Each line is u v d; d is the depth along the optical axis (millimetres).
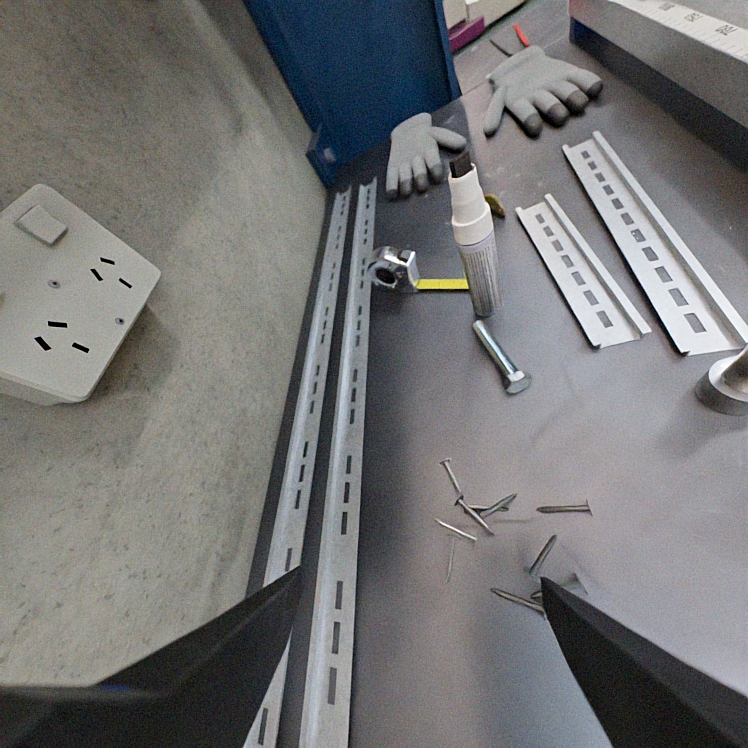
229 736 68
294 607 99
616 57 391
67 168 217
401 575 212
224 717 67
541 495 197
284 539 268
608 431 197
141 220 258
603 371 216
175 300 272
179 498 240
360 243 459
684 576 152
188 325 279
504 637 172
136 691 54
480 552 197
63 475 182
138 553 208
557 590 87
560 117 365
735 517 154
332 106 653
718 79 238
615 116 338
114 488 203
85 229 186
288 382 394
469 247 219
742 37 227
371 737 177
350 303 388
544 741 147
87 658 175
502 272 304
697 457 171
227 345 315
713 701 50
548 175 342
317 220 572
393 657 191
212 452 274
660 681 55
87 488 190
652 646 64
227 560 266
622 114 335
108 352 184
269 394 357
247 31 482
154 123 290
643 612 153
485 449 227
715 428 174
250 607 81
